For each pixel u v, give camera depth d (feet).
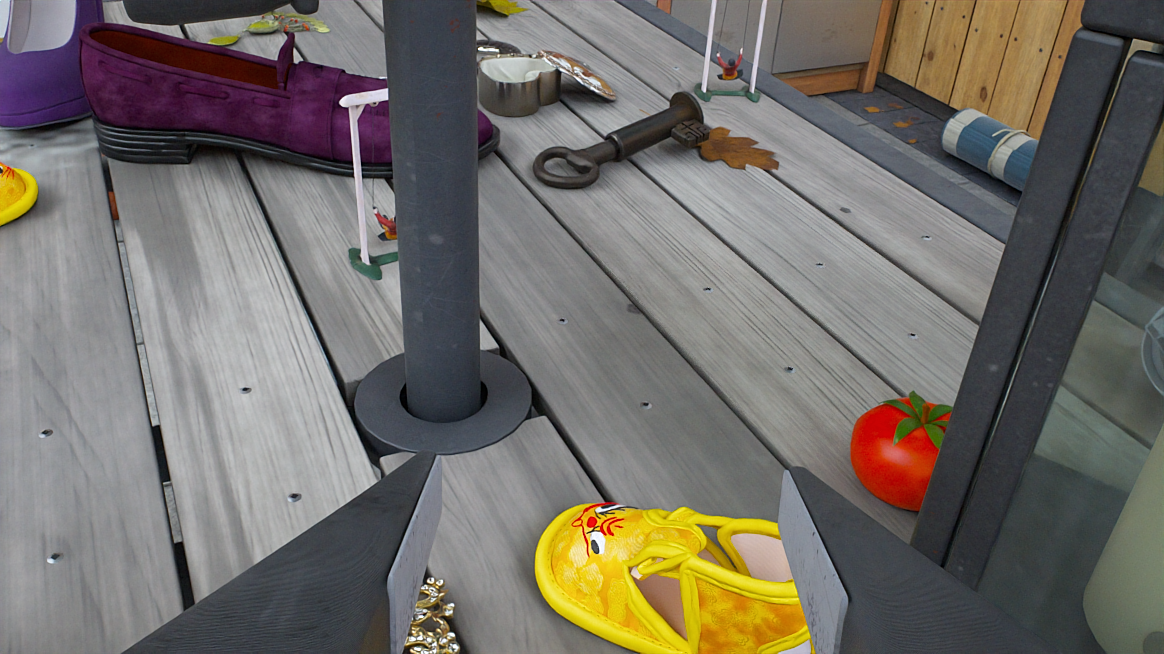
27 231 2.123
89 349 1.788
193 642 0.486
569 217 2.289
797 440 1.670
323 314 1.915
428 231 1.473
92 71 2.315
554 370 1.803
